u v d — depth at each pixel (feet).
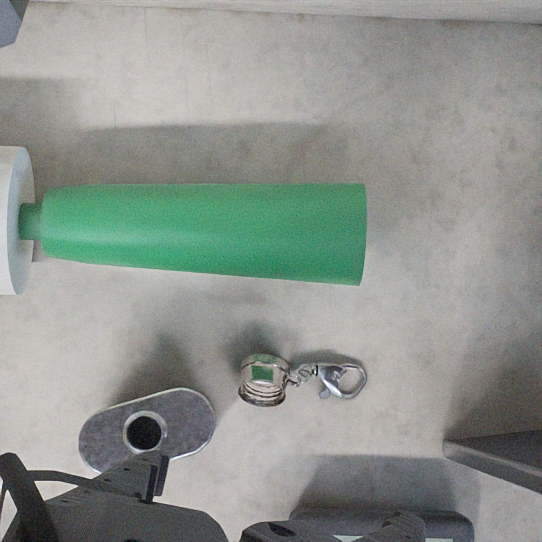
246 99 1.311
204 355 1.284
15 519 0.753
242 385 1.241
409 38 1.325
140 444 1.271
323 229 1.169
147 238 1.173
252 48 1.317
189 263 1.189
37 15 1.311
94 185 1.201
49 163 1.296
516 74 1.326
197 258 1.184
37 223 1.193
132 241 1.174
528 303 1.303
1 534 1.258
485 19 1.314
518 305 1.302
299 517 1.200
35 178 1.294
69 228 1.174
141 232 1.172
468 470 1.284
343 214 1.173
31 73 1.305
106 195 1.182
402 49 1.324
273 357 1.240
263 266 1.188
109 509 0.731
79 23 1.312
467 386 1.292
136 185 1.200
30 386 1.273
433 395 1.290
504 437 1.226
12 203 1.158
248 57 1.316
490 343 1.297
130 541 0.700
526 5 1.262
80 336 1.280
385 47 1.323
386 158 1.312
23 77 1.304
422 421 1.287
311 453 1.279
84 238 1.174
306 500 1.274
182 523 0.733
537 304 1.303
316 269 1.187
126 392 1.277
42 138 1.299
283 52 1.318
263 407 1.281
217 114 1.309
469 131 1.318
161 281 1.289
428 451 1.284
